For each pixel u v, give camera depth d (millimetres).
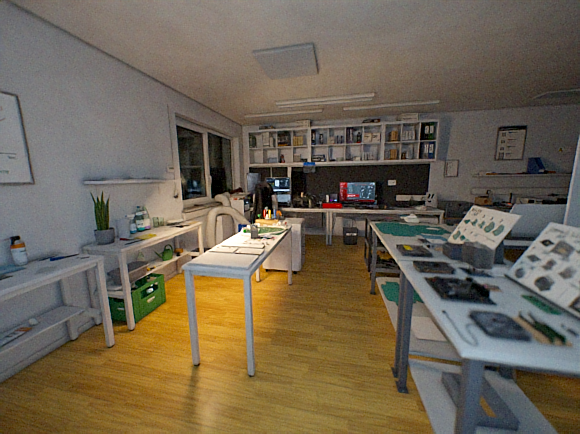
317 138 4947
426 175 4592
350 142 4555
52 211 1788
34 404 1372
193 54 2221
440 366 1371
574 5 1641
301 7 1624
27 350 1658
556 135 4047
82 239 2004
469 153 4378
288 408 1328
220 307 2373
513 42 2092
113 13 1658
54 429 1233
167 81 2831
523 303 903
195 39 1982
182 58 2293
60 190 1837
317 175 5068
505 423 1022
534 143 4134
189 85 2962
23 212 1622
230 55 2249
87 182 1984
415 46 2136
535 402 1343
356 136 4768
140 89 2561
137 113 2529
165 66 2451
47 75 1740
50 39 1754
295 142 4842
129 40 1983
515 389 1218
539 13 1718
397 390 1430
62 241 1858
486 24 1836
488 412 1046
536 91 3350
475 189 4397
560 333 681
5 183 1523
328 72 2646
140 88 2561
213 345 1836
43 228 1735
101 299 1755
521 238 1802
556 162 4107
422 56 2317
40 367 1643
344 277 3036
